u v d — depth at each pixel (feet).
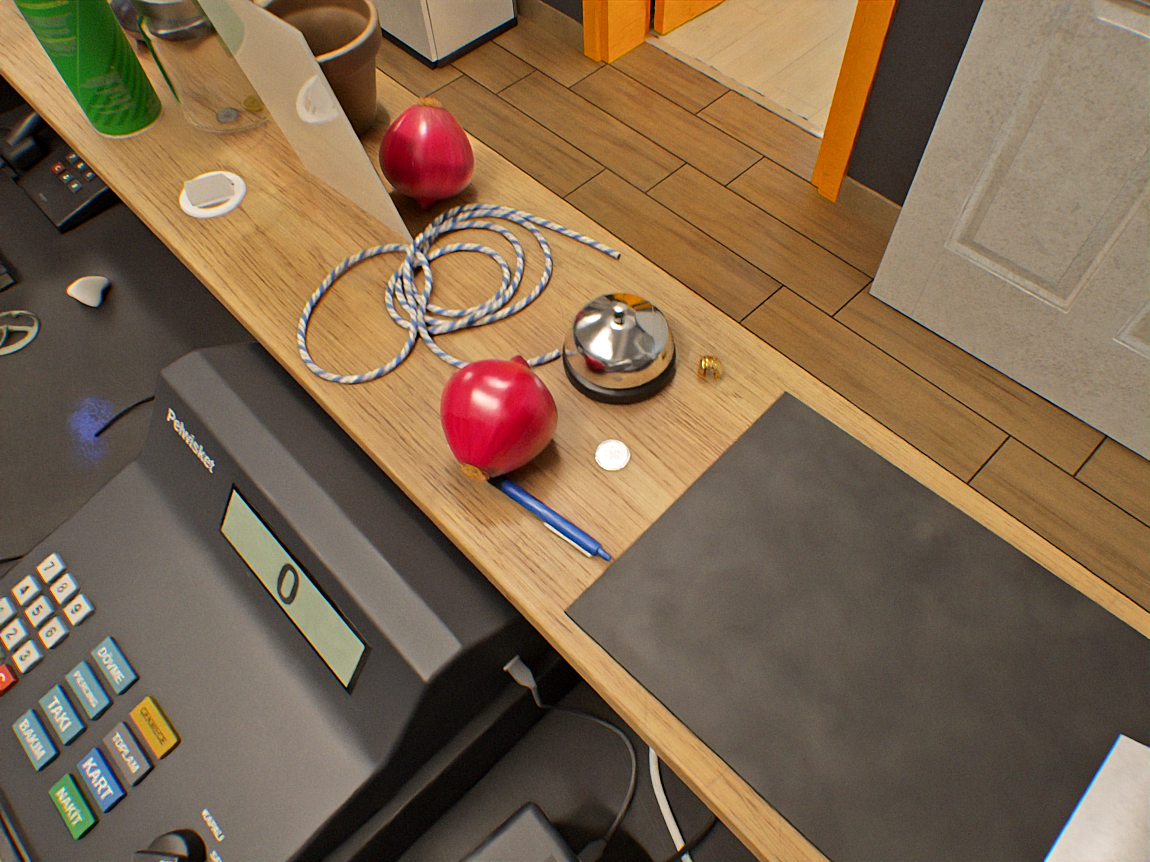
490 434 1.659
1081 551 5.173
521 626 1.803
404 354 2.011
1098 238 4.781
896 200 6.484
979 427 5.685
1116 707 1.522
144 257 3.347
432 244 2.235
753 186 7.050
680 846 2.114
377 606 1.703
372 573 1.743
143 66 2.719
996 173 4.981
